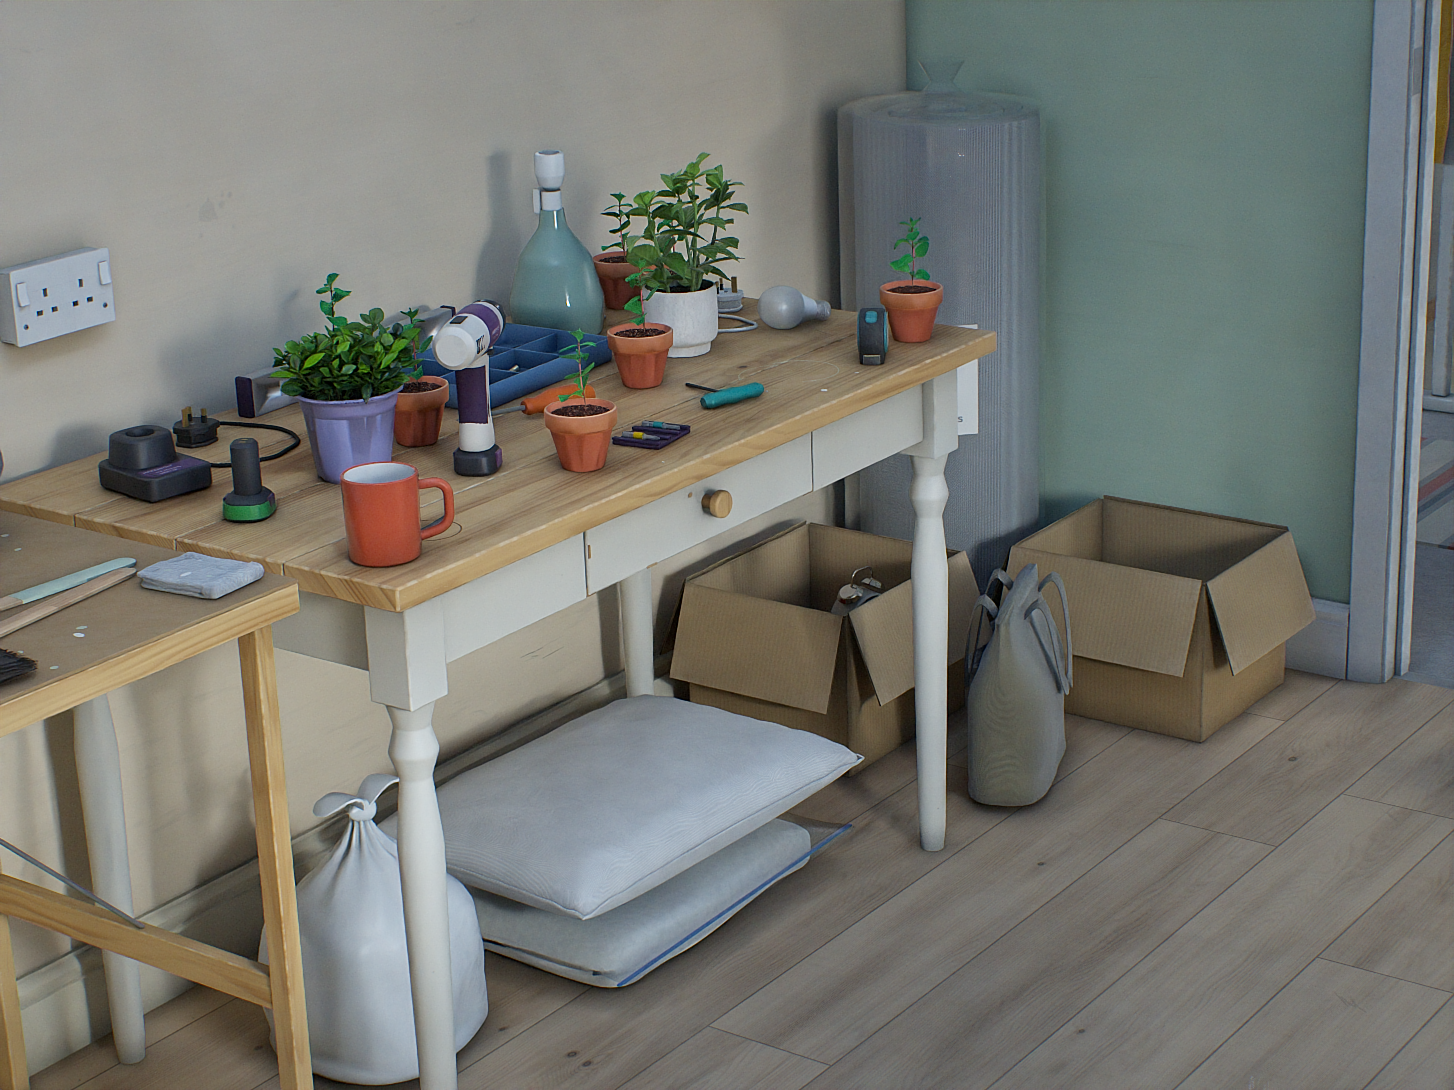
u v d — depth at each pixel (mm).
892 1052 3402
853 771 4207
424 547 2950
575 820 3561
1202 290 4489
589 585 3180
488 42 3824
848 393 3471
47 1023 3425
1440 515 5278
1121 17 4438
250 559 2947
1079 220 4587
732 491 3384
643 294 3658
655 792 3635
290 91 3530
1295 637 4547
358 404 3128
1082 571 4310
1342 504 4449
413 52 3704
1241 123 4367
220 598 2787
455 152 3805
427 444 3311
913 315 3672
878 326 3583
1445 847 3903
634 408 3438
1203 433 4562
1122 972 3580
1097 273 4595
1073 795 4114
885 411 3645
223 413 3478
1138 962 3605
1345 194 4297
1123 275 4567
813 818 4066
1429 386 7005
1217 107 4383
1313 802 4062
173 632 2705
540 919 3624
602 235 4100
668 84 4171
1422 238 4287
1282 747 4259
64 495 3170
